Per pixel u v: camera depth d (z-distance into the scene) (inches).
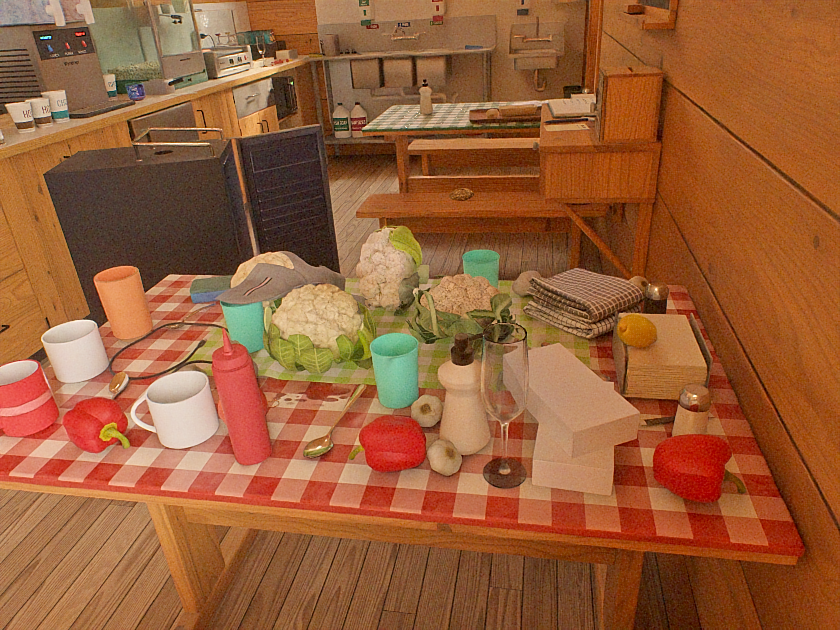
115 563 65.86
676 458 29.35
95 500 74.62
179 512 53.24
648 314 41.76
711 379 39.10
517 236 145.90
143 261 90.88
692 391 32.56
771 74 34.83
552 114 84.12
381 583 61.64
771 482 30.90
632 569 44.78
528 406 34.36
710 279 45.96
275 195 105.01
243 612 59.61
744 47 39.75
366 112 224.52
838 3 27.05
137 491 33.58
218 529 69.30
